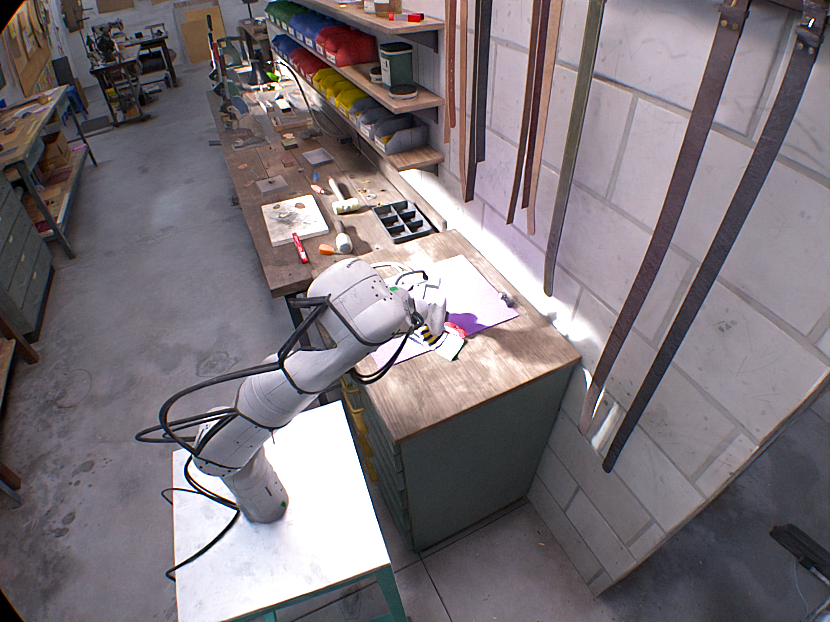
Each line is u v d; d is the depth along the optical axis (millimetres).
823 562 1120
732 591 1469
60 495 1769
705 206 686
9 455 1896
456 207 1517
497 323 1207
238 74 3044
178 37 7192
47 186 3472
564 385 1217
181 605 789
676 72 646
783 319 620
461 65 1127
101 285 2849
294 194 1925
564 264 1080
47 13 5317
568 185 900
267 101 2791
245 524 915
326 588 836
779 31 483
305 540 892
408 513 1330
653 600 1477
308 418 1111
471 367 1101
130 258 3067
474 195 1378
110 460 1909
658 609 1452
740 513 1686
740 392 730
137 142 4730
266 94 3013
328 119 2590
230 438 653
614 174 844
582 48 737
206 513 930
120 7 6437
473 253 1451
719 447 809
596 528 1343
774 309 630
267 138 2376
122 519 1709
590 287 1020
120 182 3993
